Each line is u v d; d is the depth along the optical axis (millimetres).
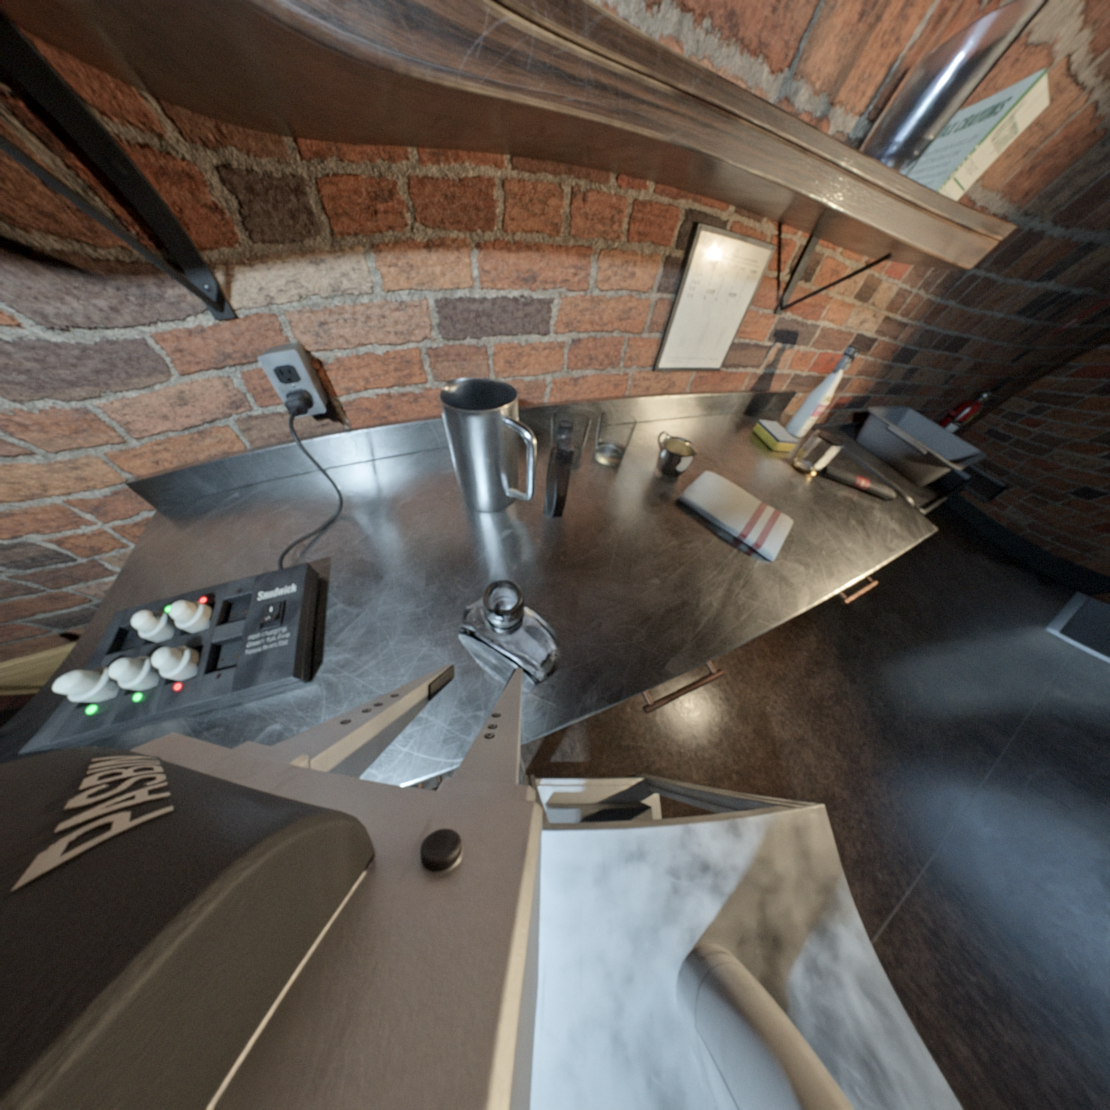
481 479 440
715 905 284
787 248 495
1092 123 505
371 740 97
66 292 257
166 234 248
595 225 398
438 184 307
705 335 610
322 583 395
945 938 714
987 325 921
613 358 600
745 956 253
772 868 305
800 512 573
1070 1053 655
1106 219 715
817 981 242
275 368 370
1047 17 375
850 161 240
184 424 399
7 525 389
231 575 390
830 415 1073
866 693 1208
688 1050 216
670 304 539
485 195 332
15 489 360
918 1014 639
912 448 821
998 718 1133
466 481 452
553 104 166
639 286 495
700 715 1137
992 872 807
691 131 196
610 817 739
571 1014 226
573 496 544
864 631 1419
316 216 289
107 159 216
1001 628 1482
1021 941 733
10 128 209
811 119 342
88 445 355
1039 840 871
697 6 254
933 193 291
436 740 294
